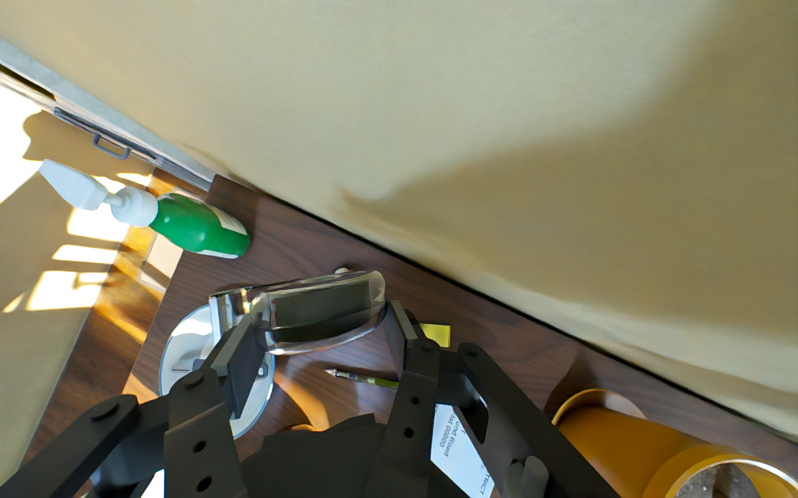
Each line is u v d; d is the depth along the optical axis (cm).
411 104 6.0
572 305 17.9
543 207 7.7
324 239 34.2
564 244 9.4
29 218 86.5
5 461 101.0
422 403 6.4
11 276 86.7
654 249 7.2
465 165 7.4
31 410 103.9
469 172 7.7
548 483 5.6
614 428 24.2
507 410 7.0
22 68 20.7
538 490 5.5
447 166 7.9
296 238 34.3
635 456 20.8
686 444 19.7
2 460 100.0
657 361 23.9
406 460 5.1
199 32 7.2
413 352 9.1
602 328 20.8
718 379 19.5
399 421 5.9
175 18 7.1
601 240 8.0
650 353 21.7
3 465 100.8
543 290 17.6
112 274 114.4
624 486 20.2
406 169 9.4
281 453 5.7
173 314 33.3
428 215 13.3
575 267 11.1
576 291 14.3
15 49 20.1
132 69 12.6
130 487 6.6
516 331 32.7
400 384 7.0
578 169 5.6
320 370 32.3
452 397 9.2
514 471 6.2
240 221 34.6
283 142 12.7
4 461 100.7
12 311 89.4
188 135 22.2
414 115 6.4
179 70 10.2
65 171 18.1
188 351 31.2
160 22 7.6
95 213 103.5
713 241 5.9
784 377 12.4
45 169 18.2
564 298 17.1
